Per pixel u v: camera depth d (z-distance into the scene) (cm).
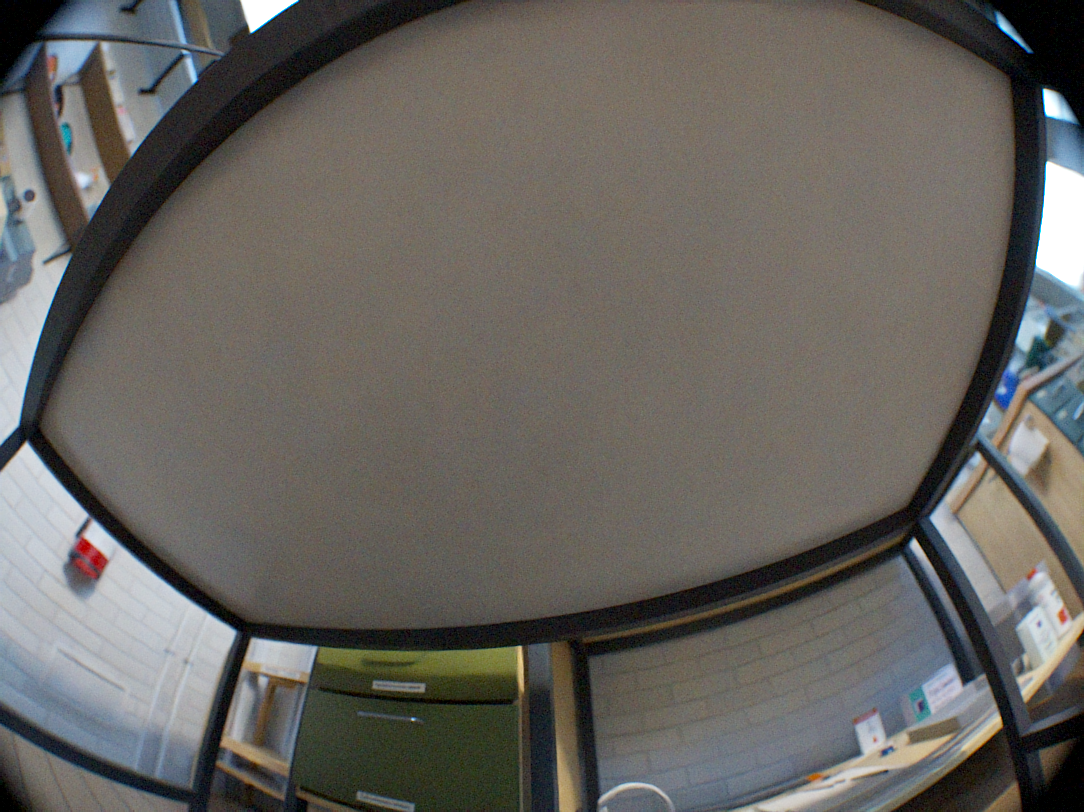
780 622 97.7
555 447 29.9
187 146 10.6
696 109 14.0
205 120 9.9
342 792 41.5
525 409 27.4
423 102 14.0
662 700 93.6
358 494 33.6
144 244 15.9
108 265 14.7
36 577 39.4
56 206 43.7
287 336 22.7
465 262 20.3
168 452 30.0
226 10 91.9
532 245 19.8
